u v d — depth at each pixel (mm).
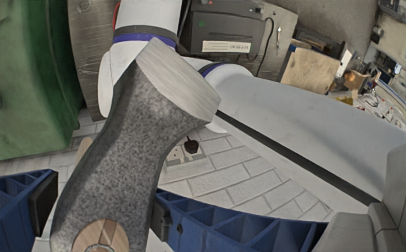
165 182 509
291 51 788
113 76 223
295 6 1400
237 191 522
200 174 555
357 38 2231
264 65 786
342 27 1868
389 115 1649
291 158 97
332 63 1018
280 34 680
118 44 230
